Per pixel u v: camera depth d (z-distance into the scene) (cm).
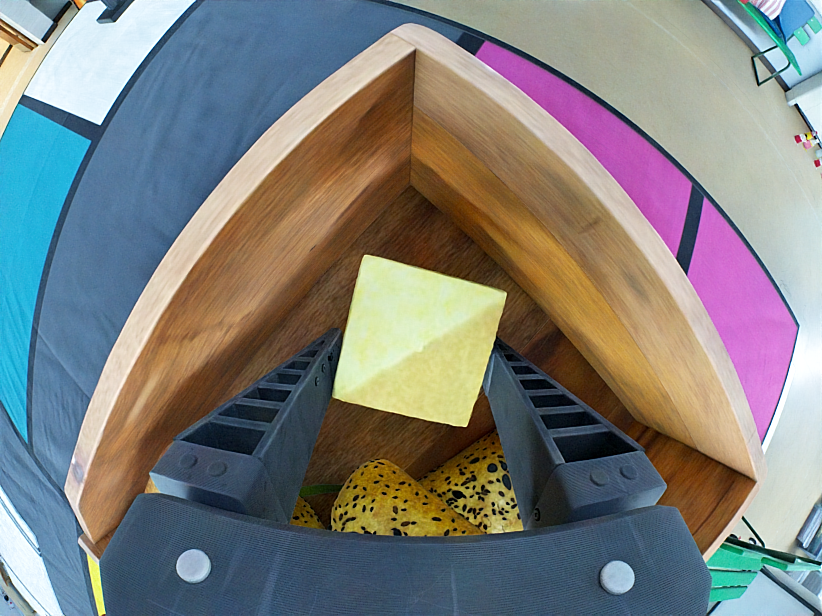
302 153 7.2
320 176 8.9
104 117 18.1
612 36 101.0
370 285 11.4
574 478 5.4
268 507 6.0
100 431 6.9
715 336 6.9
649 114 102.3
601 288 10.2
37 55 97.2
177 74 18.1
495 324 11.6
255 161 6.7
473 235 16.9
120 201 18.4
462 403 11.9
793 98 90.4
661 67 101.3
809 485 109.9
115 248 18.5
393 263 11.3
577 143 6.7
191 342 9.5
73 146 18.1
